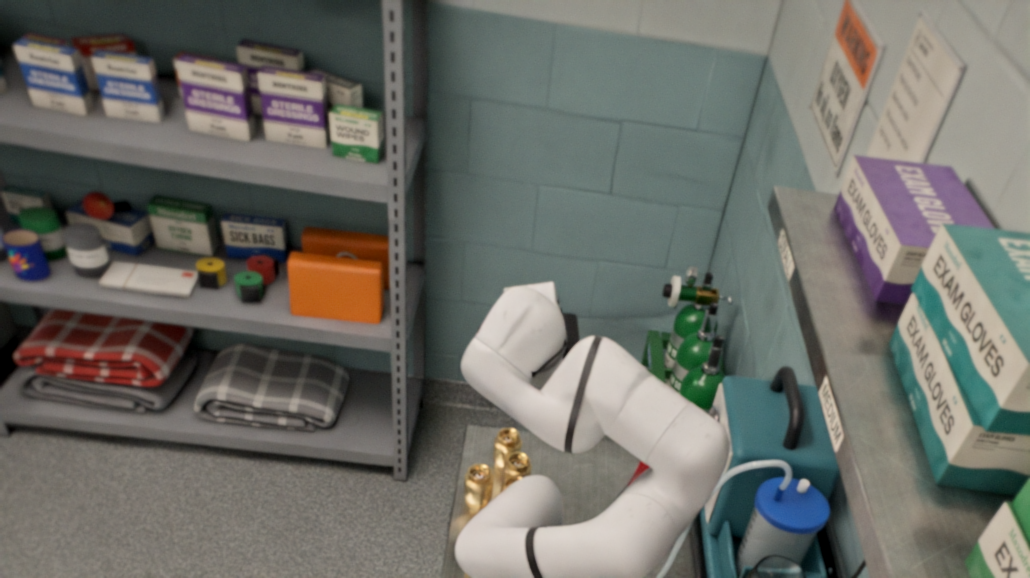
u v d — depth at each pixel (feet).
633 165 8.079
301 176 6.824
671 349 7.498
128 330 8.592
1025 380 2.182
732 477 4.405
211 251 8.314
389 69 6.255
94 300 7.658
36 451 8.705
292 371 9.149
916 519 2.361
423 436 9.635
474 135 7.917
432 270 8.879
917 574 2.217
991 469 2.422
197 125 6.981
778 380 4.602
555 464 5.147
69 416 8.629
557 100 7.690
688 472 2.958
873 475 2.466
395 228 7.099
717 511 4.588
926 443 2.569
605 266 8.807
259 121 7.298
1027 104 3.345
